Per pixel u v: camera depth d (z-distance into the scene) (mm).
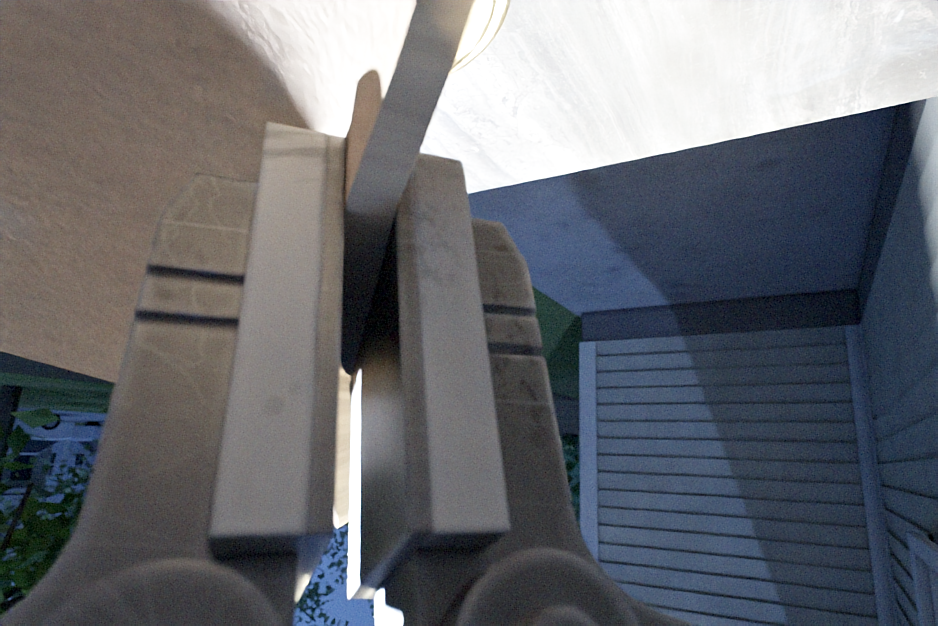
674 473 3645
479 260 56
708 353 3692
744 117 348
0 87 70
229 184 51
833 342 3394
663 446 3703
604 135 372
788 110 340
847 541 3168
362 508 51
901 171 1712
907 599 2473
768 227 2577
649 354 3873
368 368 56
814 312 3467
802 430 3369
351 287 55
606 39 288
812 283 3331
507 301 54
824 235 2645
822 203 2329
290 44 55
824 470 3279
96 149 73
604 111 346
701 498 3536
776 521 3331
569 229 2672
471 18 129
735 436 3528
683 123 356
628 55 298
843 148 1929
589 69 310
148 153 71
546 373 51
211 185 50
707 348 3709
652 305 3906
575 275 3331
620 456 3810
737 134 366
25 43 66
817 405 3358
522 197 2362
